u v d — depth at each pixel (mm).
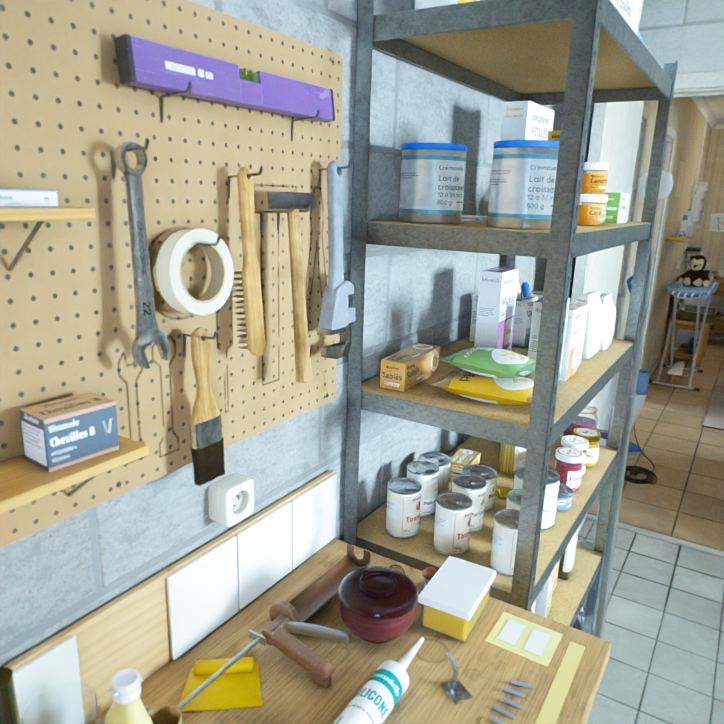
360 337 1258
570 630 1068
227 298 928
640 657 2258
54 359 709
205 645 1005
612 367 1563
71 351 725
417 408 1224
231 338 949
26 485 623
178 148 807
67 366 724
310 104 964
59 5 648
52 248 685
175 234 798
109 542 852
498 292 1504
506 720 879
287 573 1195
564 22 1088
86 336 738
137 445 728
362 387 1306
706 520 3253
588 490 1631
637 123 2643
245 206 870
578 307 1402
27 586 760
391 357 1316
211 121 846
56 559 788
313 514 1239
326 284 1137
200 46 810
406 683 903
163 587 931
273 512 1127
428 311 1587
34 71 638
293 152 1000
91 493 781
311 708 889
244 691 912
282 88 907
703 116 6209
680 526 3184
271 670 957
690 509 3365
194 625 993
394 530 1377
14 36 616
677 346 6716
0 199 570
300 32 1010
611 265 2639
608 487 1955
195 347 839
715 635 2386
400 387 1287
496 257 1938
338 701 903
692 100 5289
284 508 1150
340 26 1096
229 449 1030
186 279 854
